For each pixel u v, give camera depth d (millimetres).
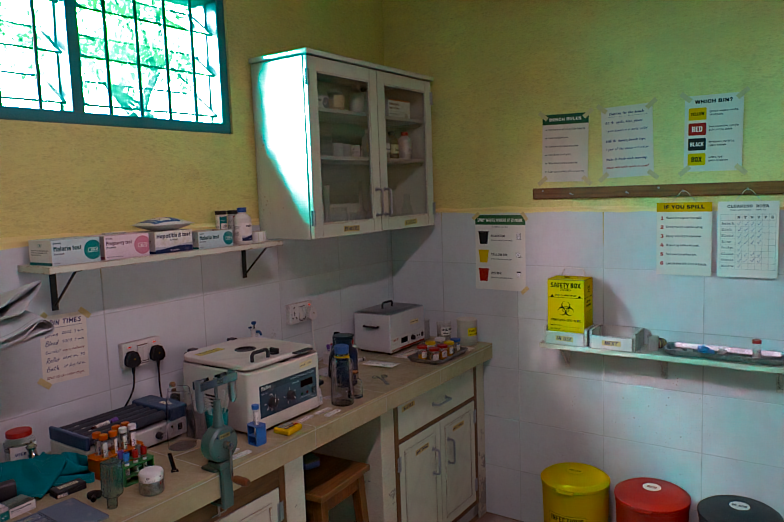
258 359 2151
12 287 1921
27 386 1965
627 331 2833
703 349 2581
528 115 3021
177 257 2178
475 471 3238
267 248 2762
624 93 2774
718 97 2573
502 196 3137
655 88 2703
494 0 3052
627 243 2822
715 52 2565
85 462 1839
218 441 1804
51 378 2022
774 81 2467
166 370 2367
